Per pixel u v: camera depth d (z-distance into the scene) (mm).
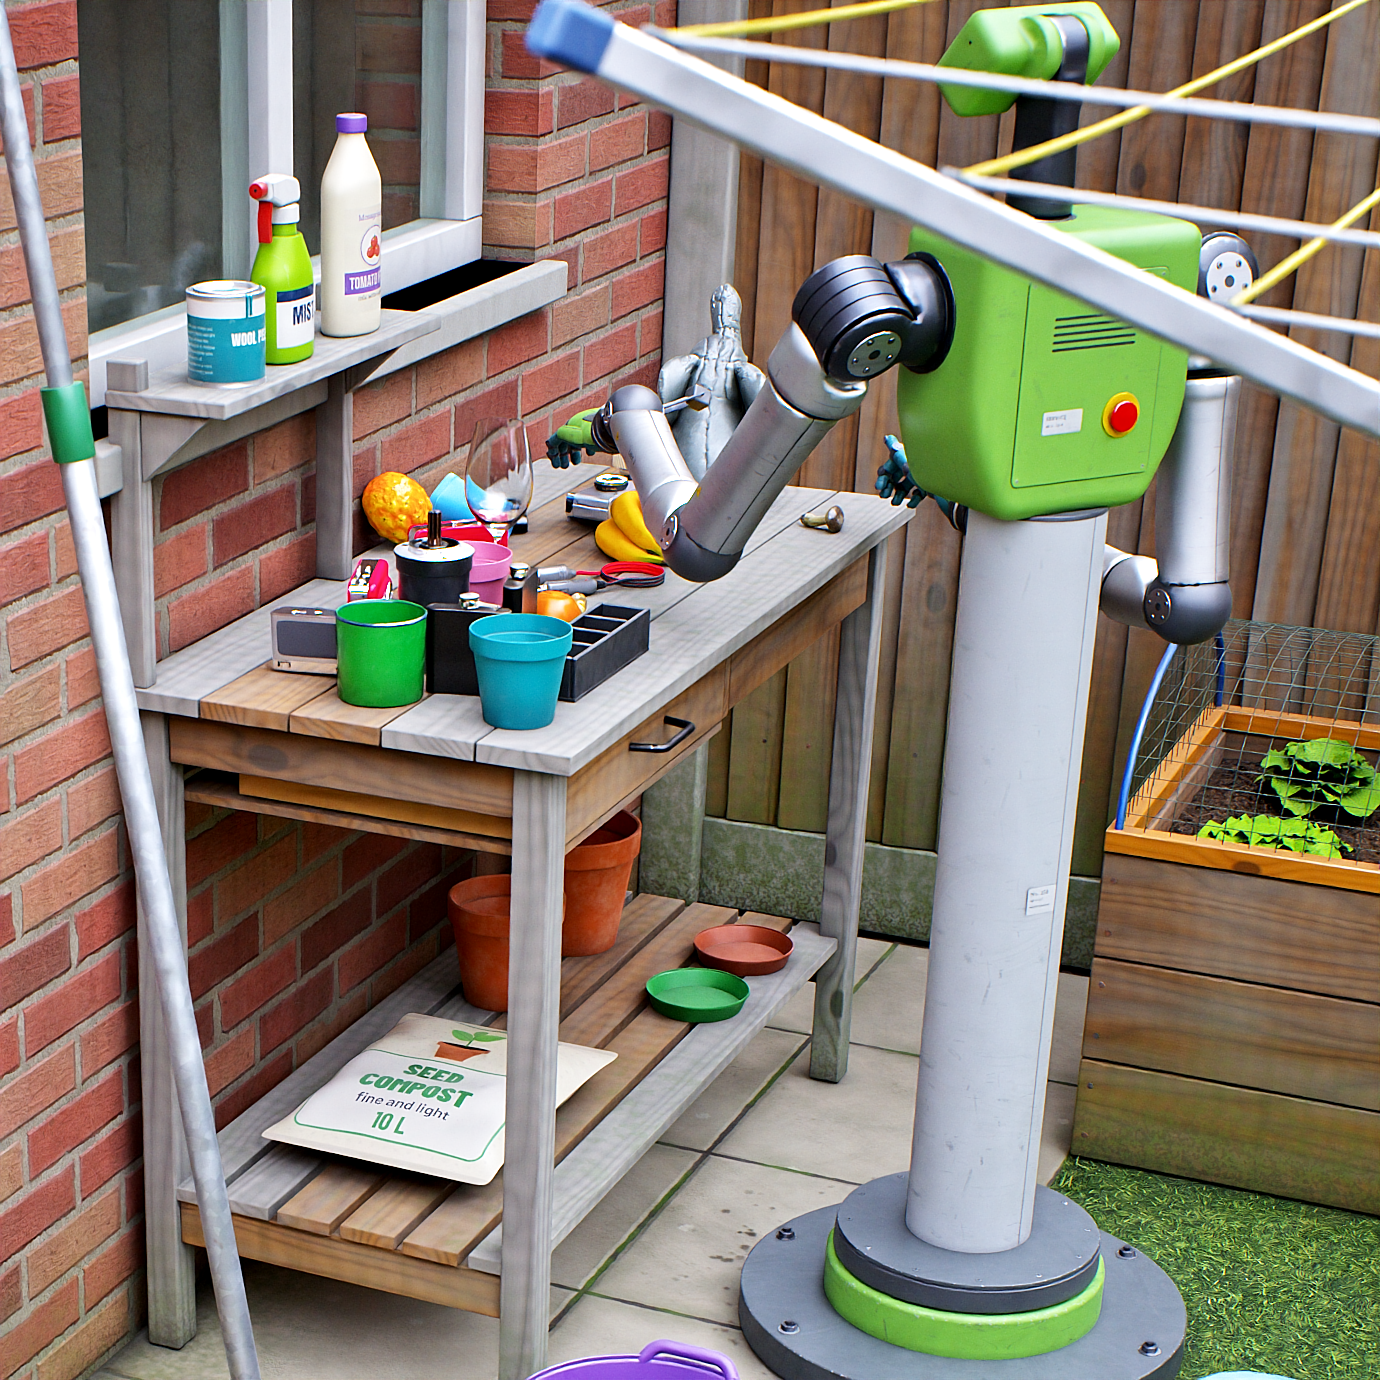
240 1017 3912
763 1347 3732
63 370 2898
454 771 3297
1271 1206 4110
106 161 4867
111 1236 3715
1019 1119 3623
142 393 3274
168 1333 3779
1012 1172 3652
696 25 4548
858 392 3277
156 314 3658
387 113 4295
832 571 3872
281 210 3344
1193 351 1282
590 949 4325
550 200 4283
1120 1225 4065
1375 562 4423
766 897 5069
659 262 4693
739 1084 4477
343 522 3774
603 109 4387
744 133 1185
